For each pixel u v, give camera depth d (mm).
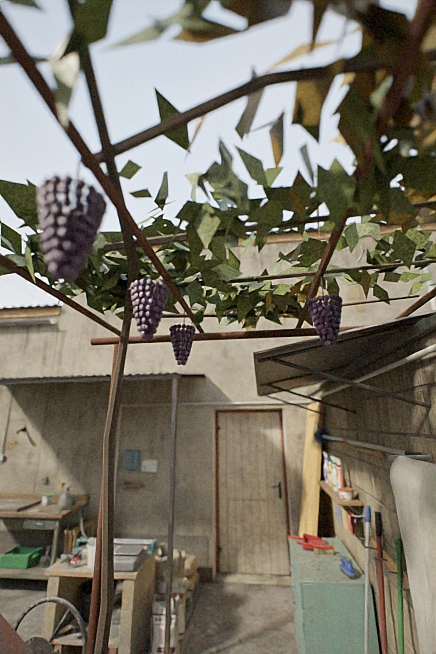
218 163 560
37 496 4259
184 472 4152
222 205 830
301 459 4023
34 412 4656
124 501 4140
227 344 4592
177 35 409
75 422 4534
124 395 4561
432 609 912
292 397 4260
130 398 4537
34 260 935
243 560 3981
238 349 4549
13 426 4633
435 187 543
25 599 3421
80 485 4269
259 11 354
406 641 1557
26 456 4478
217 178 578
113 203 609
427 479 921
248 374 4425
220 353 4565
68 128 453
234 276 1056
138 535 3992
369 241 4787
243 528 4087
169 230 949
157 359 4659
